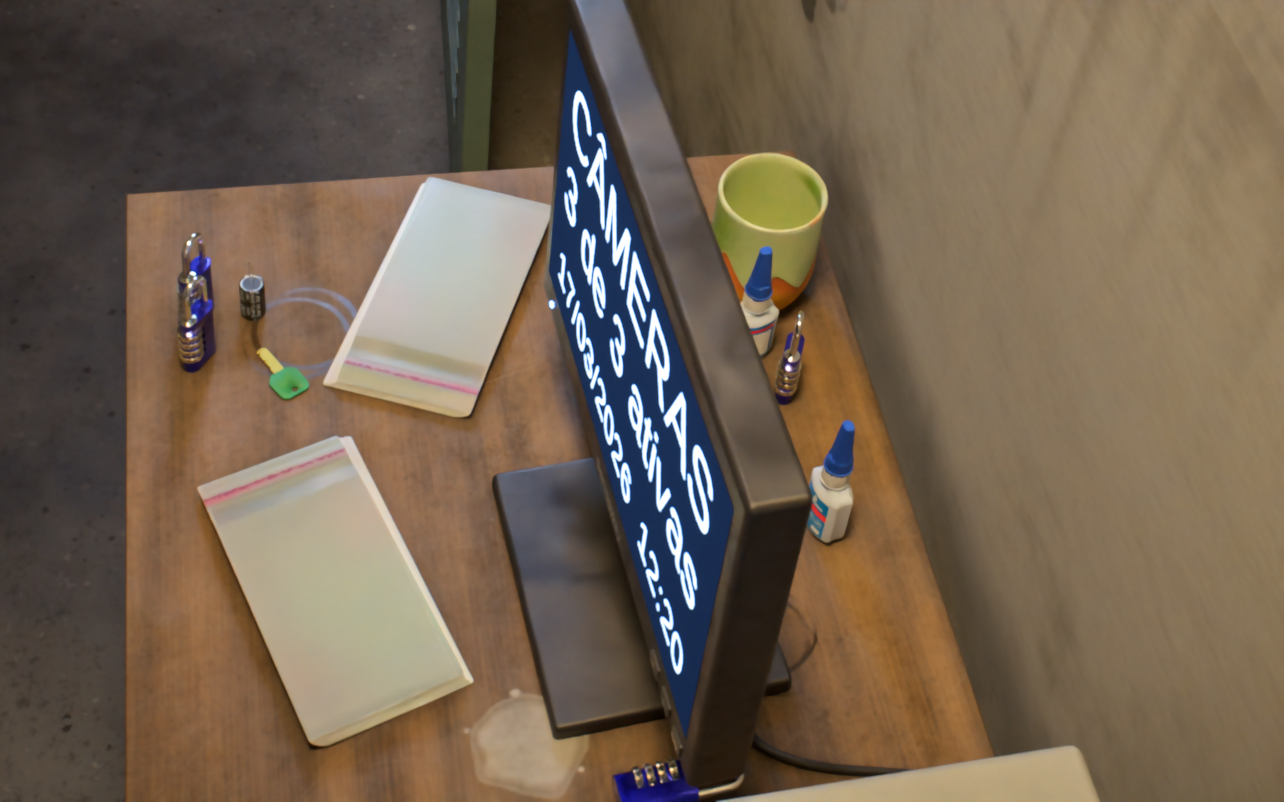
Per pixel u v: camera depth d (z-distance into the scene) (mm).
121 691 2042
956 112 1352
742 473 952
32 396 2291
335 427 1374
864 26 1542
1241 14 958
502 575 1308
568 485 1351
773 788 1226
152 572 1270
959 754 1262
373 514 1312
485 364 1418
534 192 1567
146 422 1353
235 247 1479
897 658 1307
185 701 1209
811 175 1475
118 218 2507
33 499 2192
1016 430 1279
